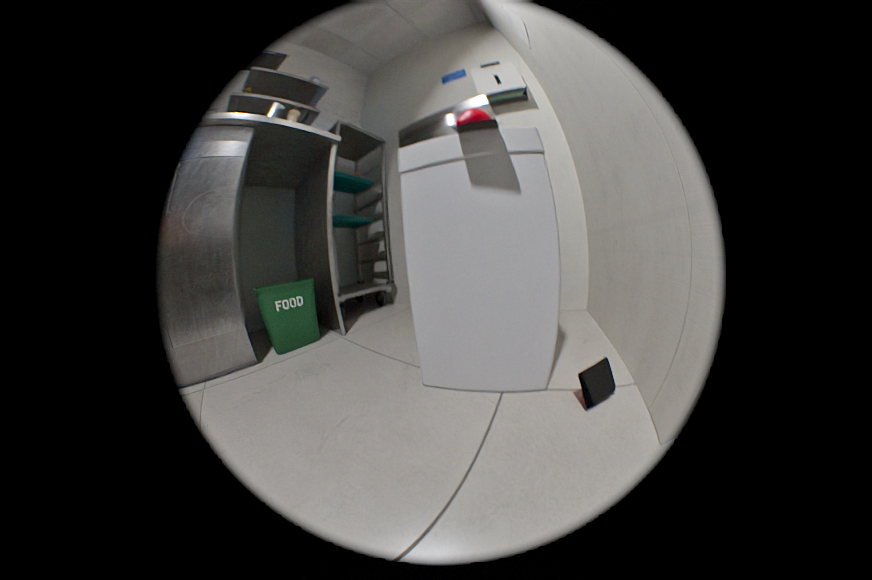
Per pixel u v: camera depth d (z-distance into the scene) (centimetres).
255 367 32.5
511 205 26.9
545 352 28.0
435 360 35.0
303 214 76.8
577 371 30.5
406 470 15.1
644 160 12.4
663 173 8.5
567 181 60.8
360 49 64.0
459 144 27.3
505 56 50.8
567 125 45.9
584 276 63.9
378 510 7.2
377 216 119.9
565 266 68.1
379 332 71.0
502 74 50.0
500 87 53.6
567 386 27.2
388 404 30.3
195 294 14.6
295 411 22.4
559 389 27.4
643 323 19.9
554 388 28.1
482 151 26.4
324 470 11.5
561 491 6.5
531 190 25.4
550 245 25.8
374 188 118.5
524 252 27.3
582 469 8.3
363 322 84.3
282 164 54.7
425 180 30.6
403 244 111.1
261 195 64.1
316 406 26.0
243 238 57.4
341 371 41.4
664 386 7.6
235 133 16.2
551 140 59.3
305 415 22.4
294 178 72.5
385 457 17.2
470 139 26.5
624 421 11.3
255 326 63.3
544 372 28.4
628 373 21.1
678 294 9.4
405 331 71.1
